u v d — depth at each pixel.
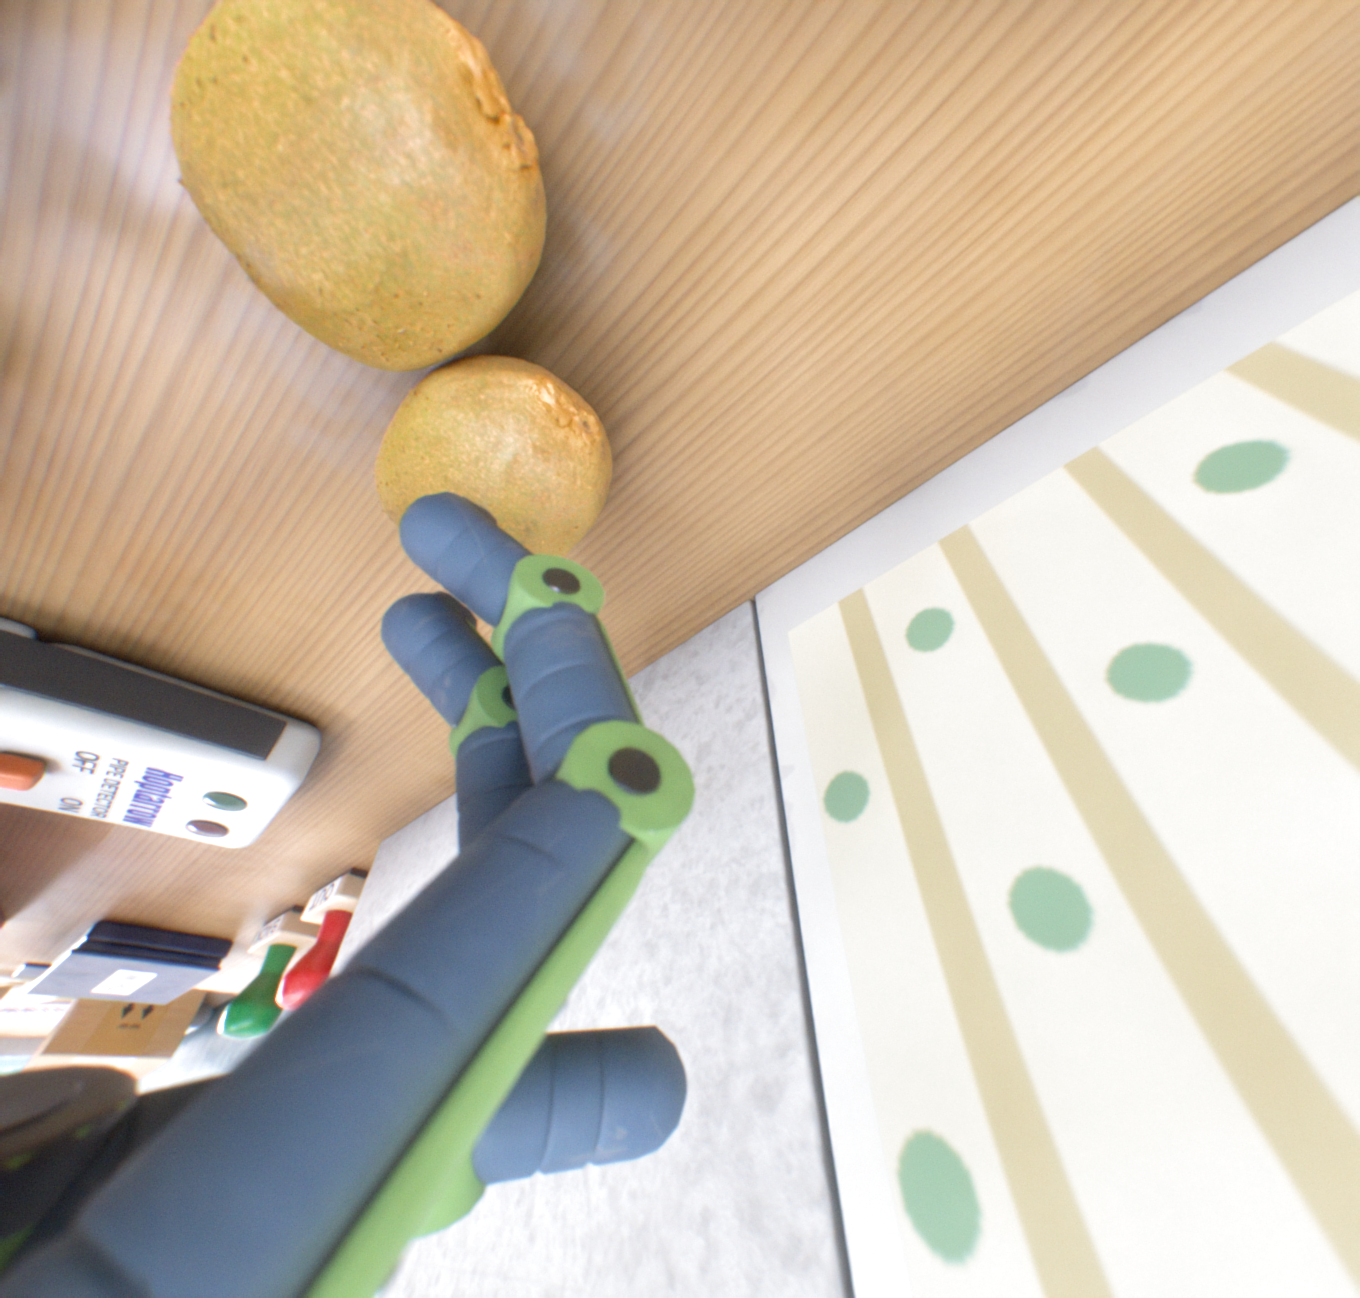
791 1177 0.100
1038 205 0.122
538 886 0.053
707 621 0.205
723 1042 0.121
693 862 0.153
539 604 0.087
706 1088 0.118
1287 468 0.104
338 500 0.169
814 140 0.114
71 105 0.112
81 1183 0.056
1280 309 0.121
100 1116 0.058
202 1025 0.781
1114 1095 0.079
